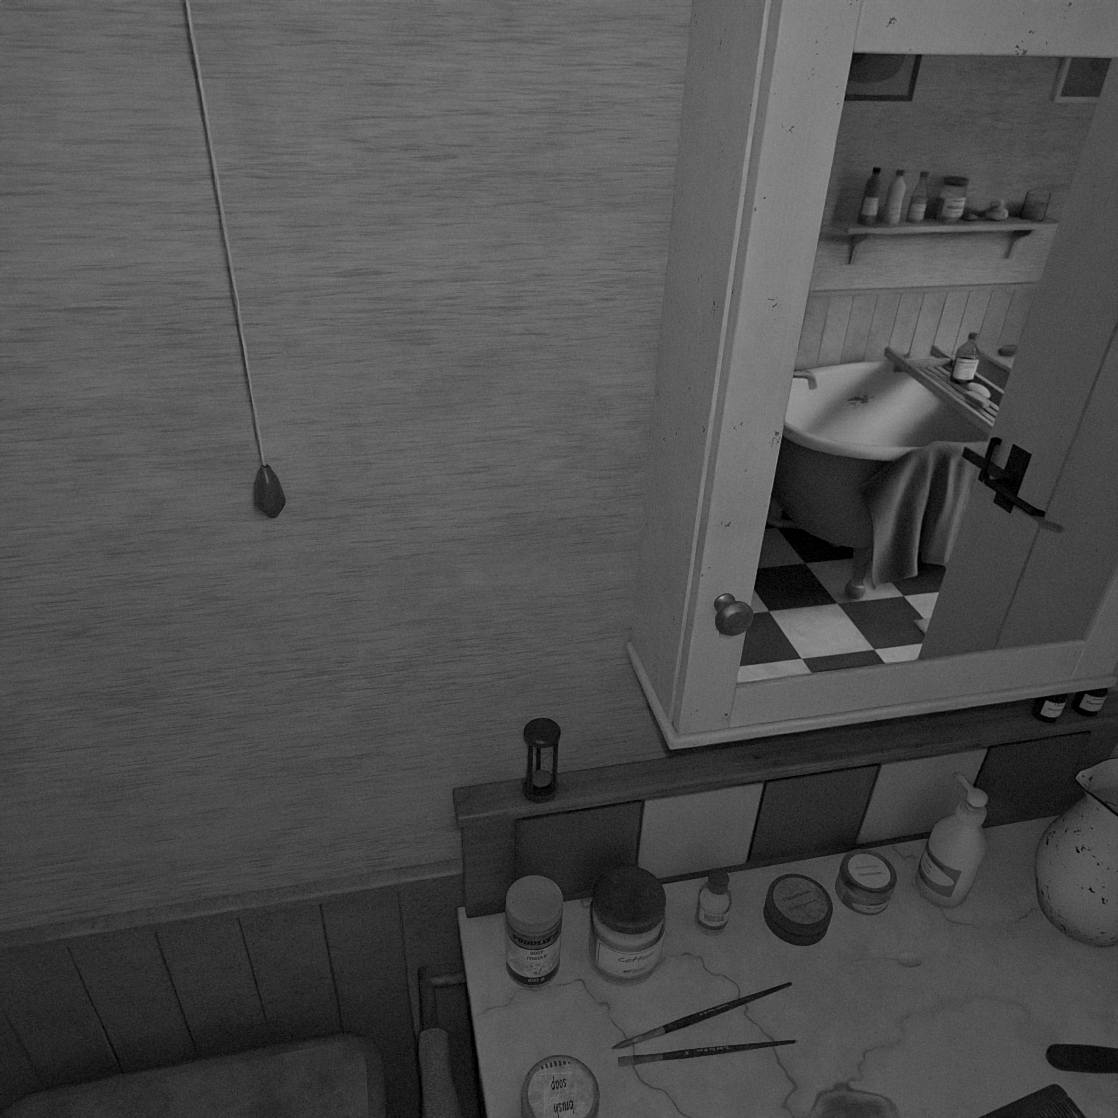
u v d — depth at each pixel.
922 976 1.088
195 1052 1.226
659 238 0.765
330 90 0.652
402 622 0.924
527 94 0.682
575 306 0.781
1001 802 1.240
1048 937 1.138
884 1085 0.979
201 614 0.867
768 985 1.072
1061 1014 1.053
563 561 0.927
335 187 0.688
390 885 1.108
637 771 1.057
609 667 1.022
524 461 0.853
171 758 0.955
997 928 1.146
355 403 0.786
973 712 1.212
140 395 0.741
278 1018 1.225
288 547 0.848
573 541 0.916
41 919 1.042
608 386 0.830
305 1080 1.146
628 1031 1.020
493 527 0.886
